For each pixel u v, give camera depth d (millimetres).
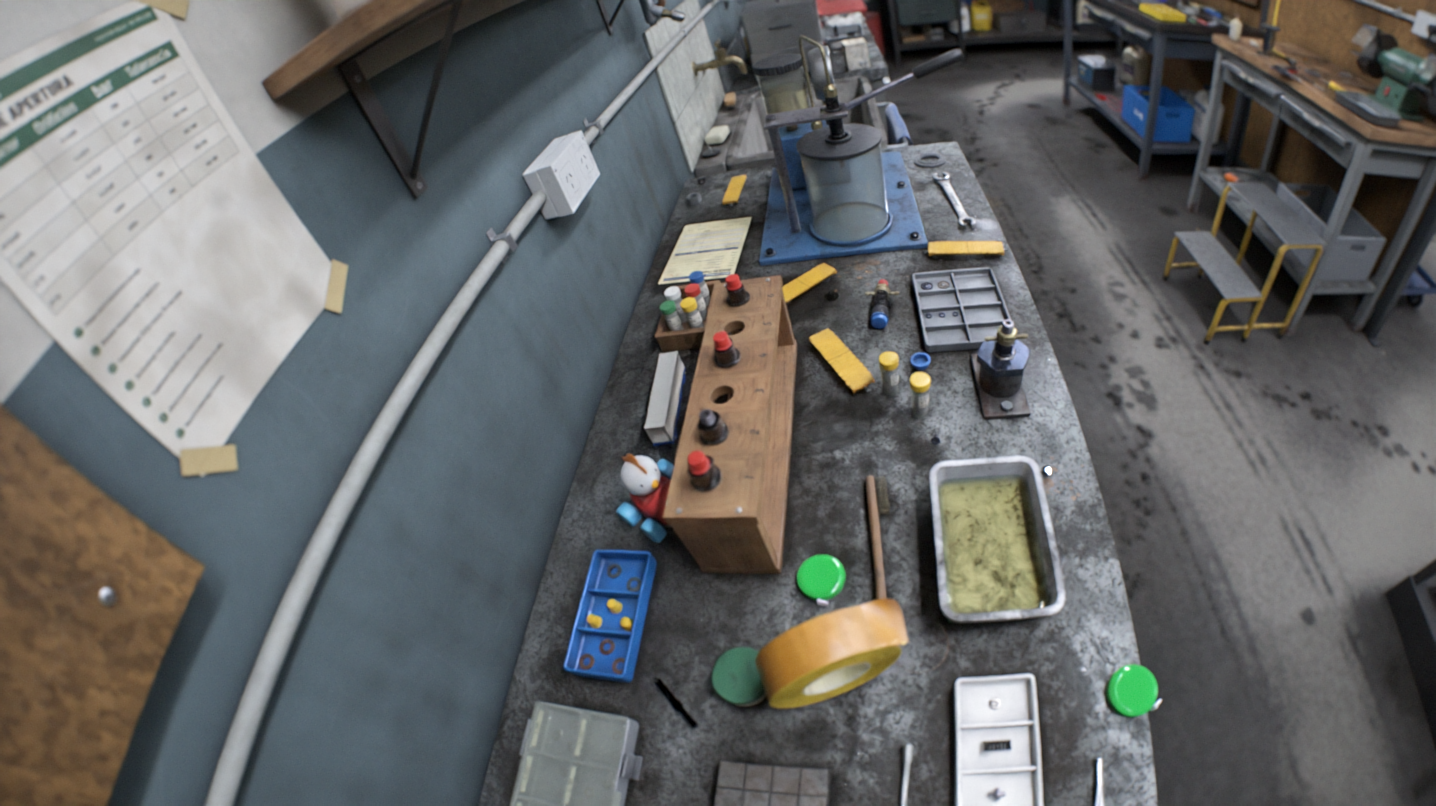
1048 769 371
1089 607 453
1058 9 3868
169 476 253
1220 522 1191
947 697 444
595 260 873
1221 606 1053
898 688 463
